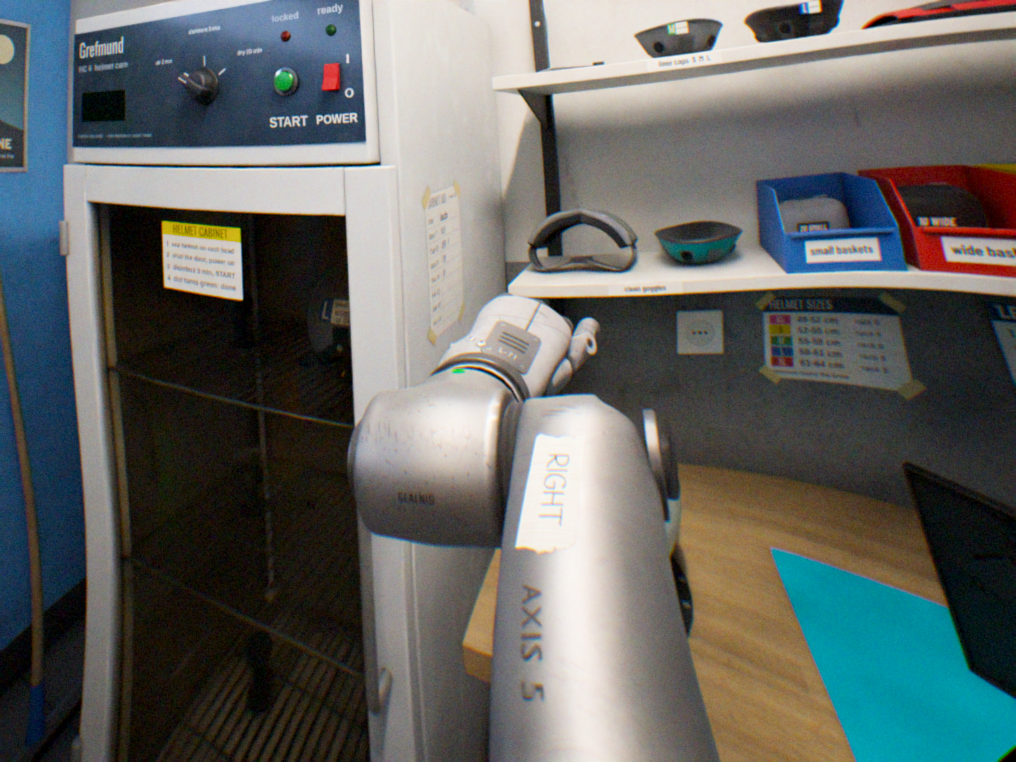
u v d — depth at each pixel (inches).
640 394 39.36
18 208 65.38
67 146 73.38
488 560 35.37
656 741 4.77
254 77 34.35
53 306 66.39
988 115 32.37
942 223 28.94
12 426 57.38
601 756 4.61
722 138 40.58
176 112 36.65
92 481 35.24
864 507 30.57
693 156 41.39
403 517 8.72
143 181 37.03
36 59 71.48
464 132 40.57
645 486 7.51
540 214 46.14
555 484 7.38
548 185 44.57
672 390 38.34
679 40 34.31
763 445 34.74
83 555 60.49
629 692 5.02
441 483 8.65
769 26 32.45
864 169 35.24
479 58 46.14
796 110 38.26
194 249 34.75
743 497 31.91
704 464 36.14
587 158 45.25
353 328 28.85
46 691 51.07
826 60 37.76
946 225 28.84
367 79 31.44
